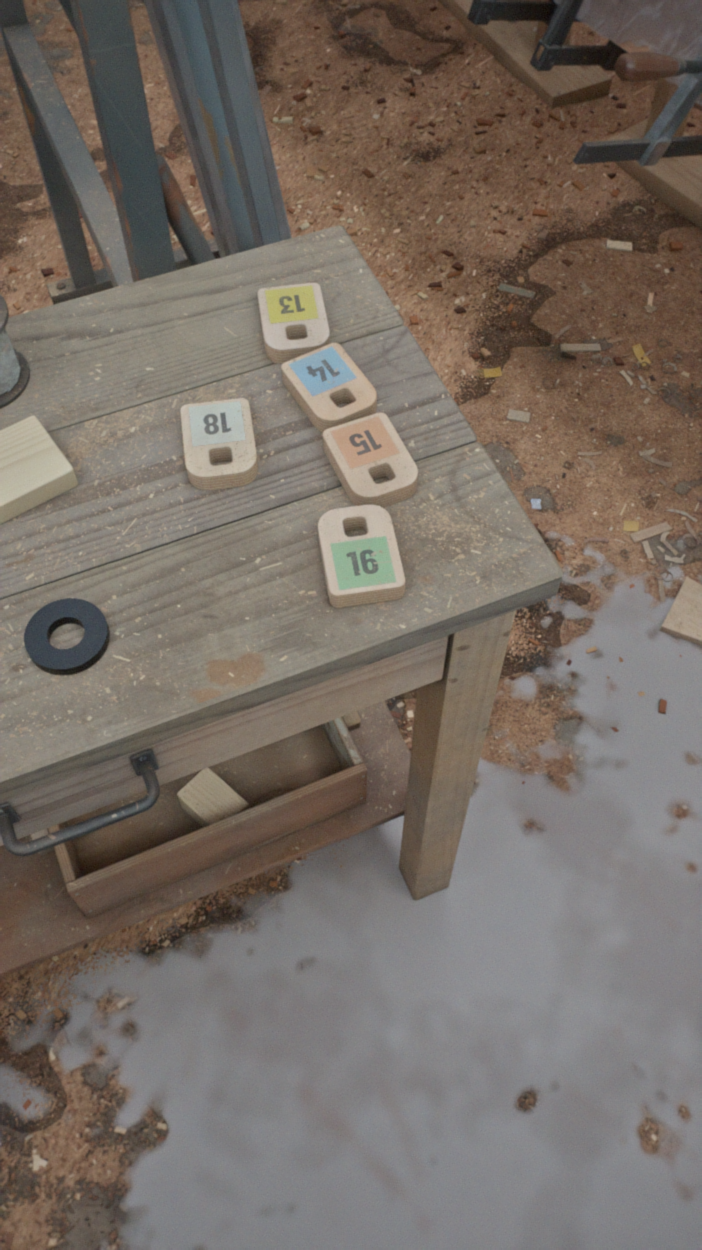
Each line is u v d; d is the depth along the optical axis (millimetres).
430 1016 1377
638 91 2417
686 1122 1311
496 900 1456
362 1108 1320
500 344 2009
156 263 1088
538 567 798
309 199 2205
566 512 1802
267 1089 1332
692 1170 1283
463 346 2000
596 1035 1364
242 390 893
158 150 2321
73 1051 1356
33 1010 1383
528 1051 1354
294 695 822
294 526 818
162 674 751
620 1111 1317
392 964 1412
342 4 2610
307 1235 1249
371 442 838
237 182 1505
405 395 889
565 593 1717
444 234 2162
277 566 799
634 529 1781
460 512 825
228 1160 1291
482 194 2226
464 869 1479
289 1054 1354
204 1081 1337
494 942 1426
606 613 1696
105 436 867
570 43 2449
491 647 889
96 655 751
